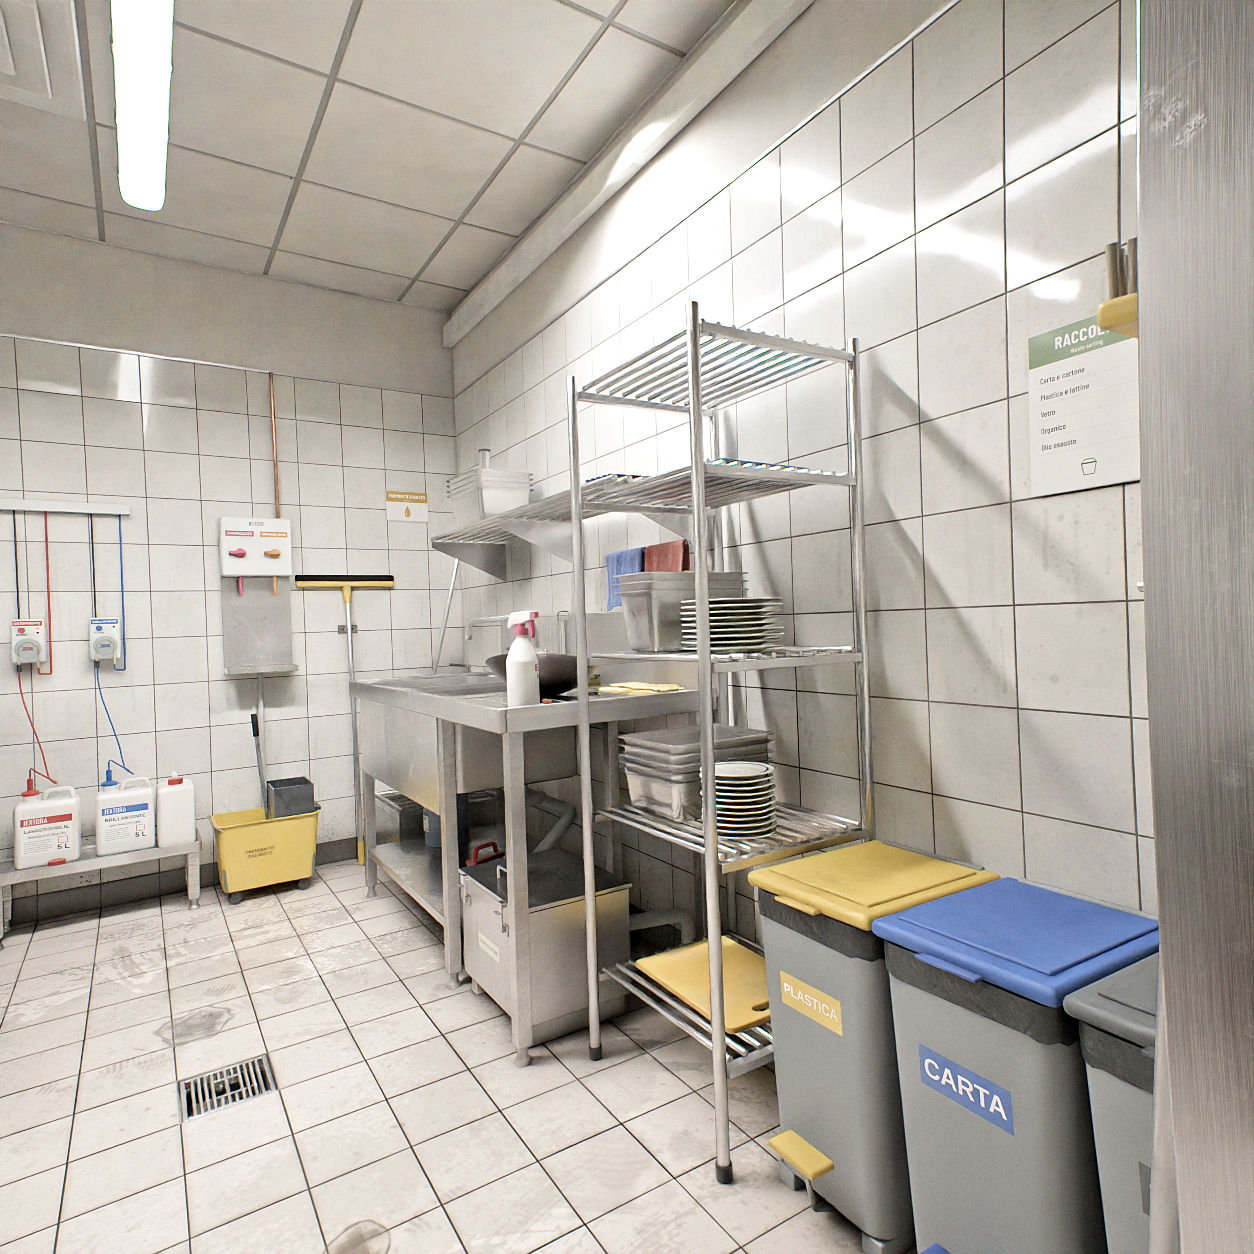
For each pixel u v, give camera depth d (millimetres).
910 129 1702
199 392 3504
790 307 2015
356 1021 2234
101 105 2502
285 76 2380
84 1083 2008
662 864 2594
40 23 2185
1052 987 1061
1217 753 530
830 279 1901
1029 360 1483
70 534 3254
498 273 3458
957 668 1637
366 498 3872
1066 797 1458
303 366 3735
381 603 3902
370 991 2412
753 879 1546
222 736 3527
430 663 4028
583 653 1983
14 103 2495
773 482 1823
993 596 1564
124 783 3190
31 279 3213
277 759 3643
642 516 2630
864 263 1812
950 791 1662
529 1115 1779
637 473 2647
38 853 3002
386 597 3915
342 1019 2251
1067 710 1450
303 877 3366
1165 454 550
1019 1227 1126
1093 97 1392
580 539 1983
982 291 1568
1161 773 558
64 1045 2203
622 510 2053
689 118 2328
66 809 3047
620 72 2395
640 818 1905
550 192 3022
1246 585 514
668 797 1837
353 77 2388
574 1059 1993
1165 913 560
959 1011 1178
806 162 1956
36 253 3224
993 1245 1164
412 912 3062
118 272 3364
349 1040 2135
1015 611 1527
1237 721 520
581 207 2818
